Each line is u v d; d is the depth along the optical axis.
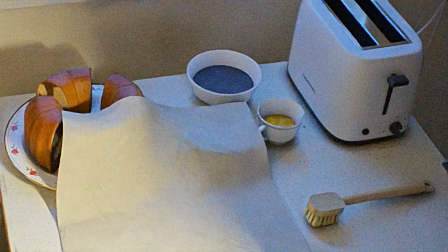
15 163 1.463
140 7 1.754
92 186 1.417
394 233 1.407
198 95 1.605
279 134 1.522
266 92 1.678
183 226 1.395
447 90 2.162
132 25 1.779
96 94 1.618
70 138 1.396
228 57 1.675
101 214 1.405
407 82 1.455
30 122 1.450
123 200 1.422
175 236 1.378
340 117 1.531
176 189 1.460
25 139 1.491
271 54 1.931
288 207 1.442
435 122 2.230
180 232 1.385
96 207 1.410
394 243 1.391
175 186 1.466
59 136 1.433
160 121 1.519
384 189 1.437
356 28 1.549
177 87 1.678
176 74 1.896
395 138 1.590
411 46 1.484
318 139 1.578
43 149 1.436
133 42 1.808
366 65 1.454
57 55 1.779
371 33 1.507
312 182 1.491
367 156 1.548
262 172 1.484
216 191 1.457
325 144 1.568
